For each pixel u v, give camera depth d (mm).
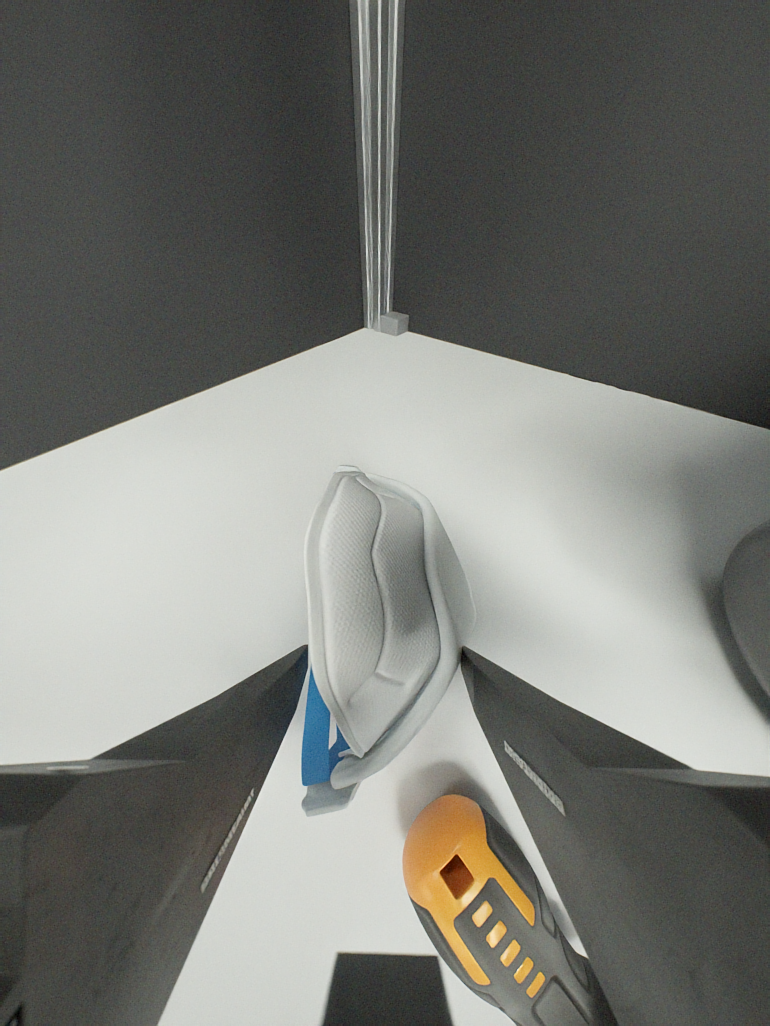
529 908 92
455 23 218
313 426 298
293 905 112
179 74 193
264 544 212
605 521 221
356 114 268
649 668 160
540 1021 83
